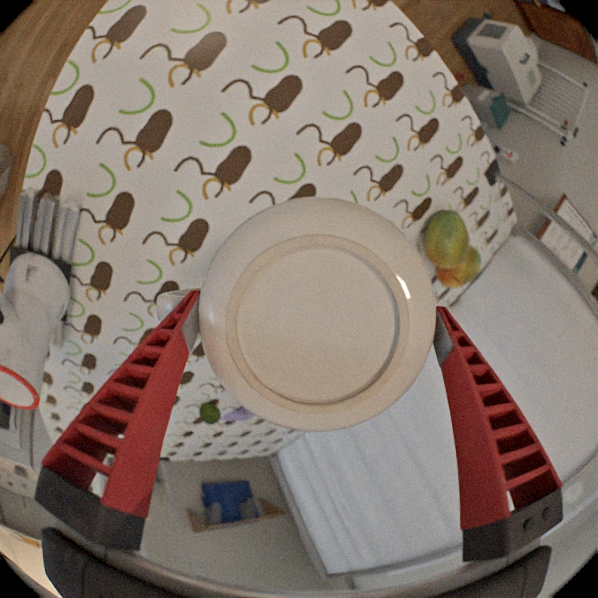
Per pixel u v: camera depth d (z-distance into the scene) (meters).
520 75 0.774
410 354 0.082
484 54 0.823
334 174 0.465
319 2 0.228
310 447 1.368
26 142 0.643
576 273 0.834
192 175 0.381
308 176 0.452
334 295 0.083
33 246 0.318
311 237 0.079
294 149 0.409
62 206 0.289
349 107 0.381
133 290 0.475
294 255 0.083
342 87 0.352
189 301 0.097
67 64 0.162
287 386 0.088
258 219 0.085
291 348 0.086
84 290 0.426
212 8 0.200
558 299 0.653
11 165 0.650
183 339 0.086
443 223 0.556
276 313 0.085
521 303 0.777
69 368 0.530
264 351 0.087
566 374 0.571
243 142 0.374
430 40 0.936
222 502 1.532
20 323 0.232
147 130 0.304
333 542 1.055
